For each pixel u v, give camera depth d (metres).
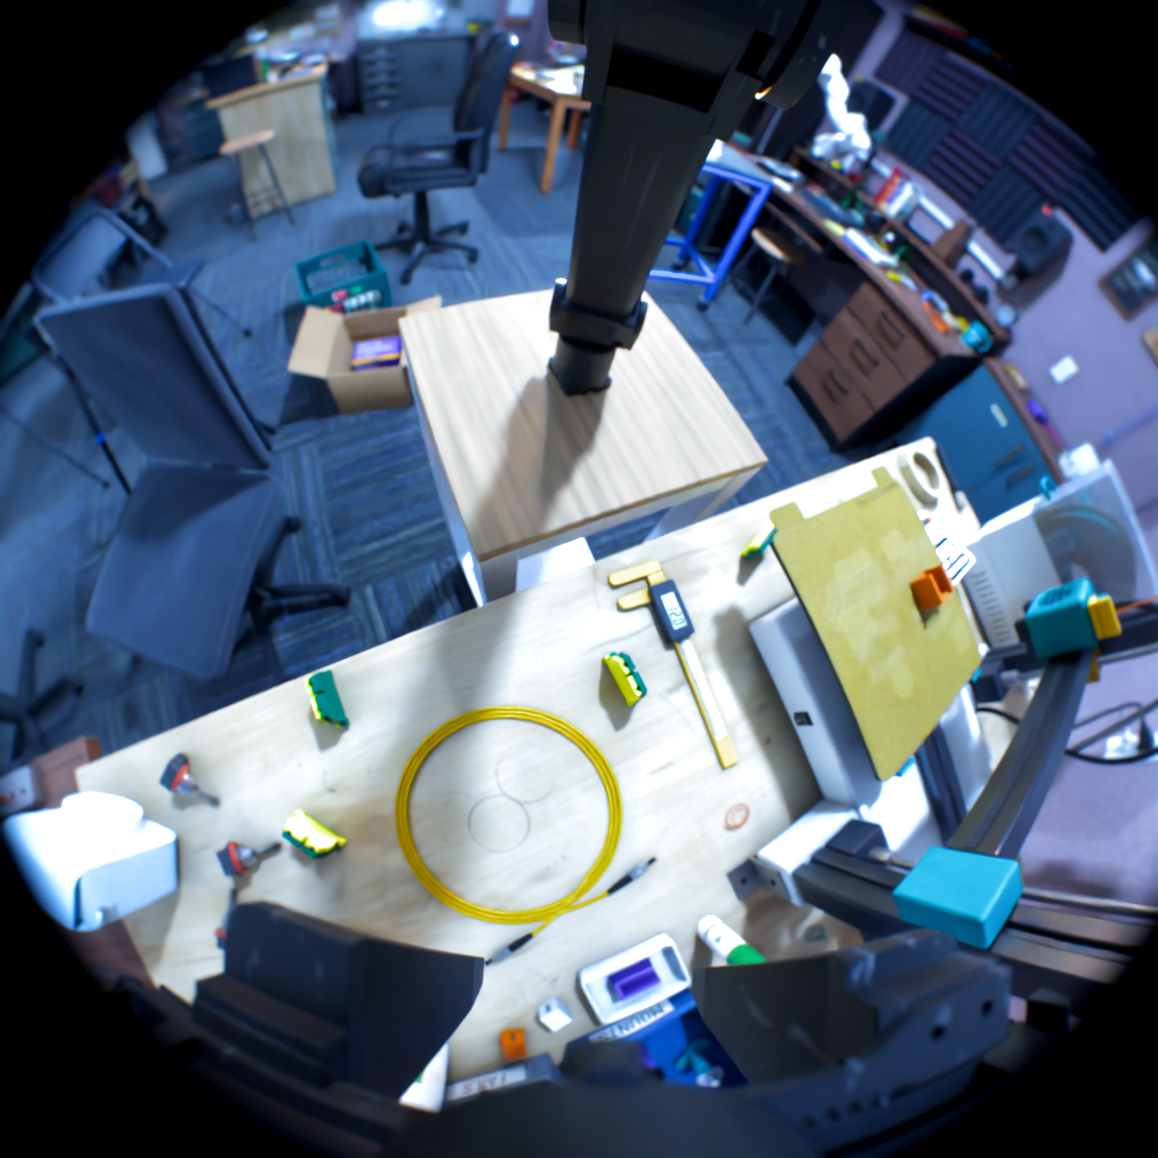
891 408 1.418
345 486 1.144
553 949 0.264
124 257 1.181
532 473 0.358
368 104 2.204
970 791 0.337
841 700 0.332
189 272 0.751
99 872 0.108
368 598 1.062
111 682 0.731
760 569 0.428
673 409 0.422
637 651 0.368
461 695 0.322
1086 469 0.921
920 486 0.537
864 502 0.365
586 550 1.111
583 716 0.339
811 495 0.485
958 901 0.125
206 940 0.178
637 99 0.083
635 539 1.313
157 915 0.167
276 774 0.258
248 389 1.156
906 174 1.028
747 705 0.375
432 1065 0.167
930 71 0.634
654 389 0.426
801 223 1.330
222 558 0.579
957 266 1.164
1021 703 0.491
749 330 1.883
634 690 0.315
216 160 1.723
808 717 0.335
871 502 0.368
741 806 0.342
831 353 1.466
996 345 1.169
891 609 0.330
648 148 0.110
